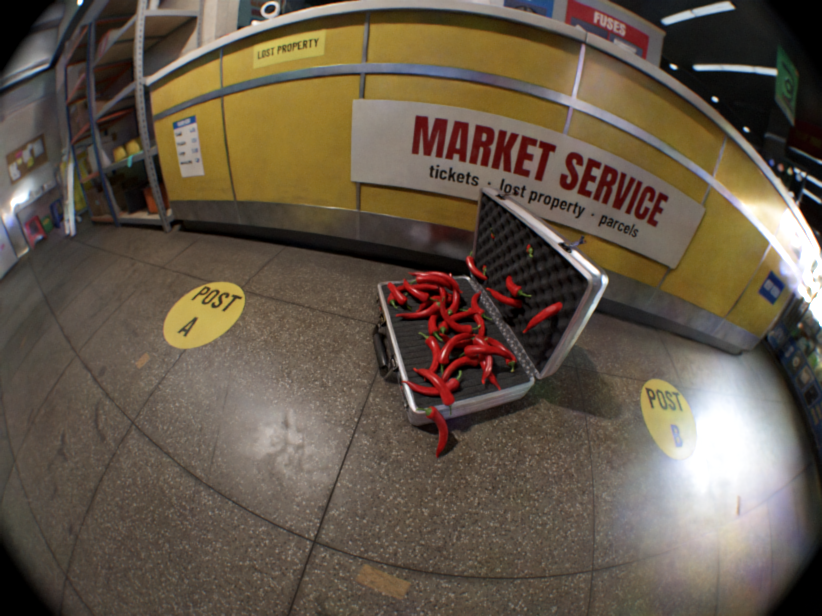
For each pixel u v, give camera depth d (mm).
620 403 641
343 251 1094
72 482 197
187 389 541
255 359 655
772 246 402
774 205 312
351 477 473
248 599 230
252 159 824
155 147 861
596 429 579
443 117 637
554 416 612
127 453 353
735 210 449
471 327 690
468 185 760
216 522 332
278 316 784
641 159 535
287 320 777
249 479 424
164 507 307
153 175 926
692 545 247
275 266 981
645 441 535
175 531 279
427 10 418
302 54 544
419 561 354
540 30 393
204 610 171
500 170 704
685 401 631
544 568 327
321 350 710
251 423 521
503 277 710
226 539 312
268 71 585
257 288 873
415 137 694
